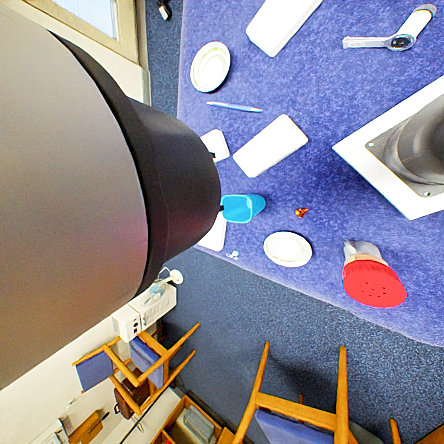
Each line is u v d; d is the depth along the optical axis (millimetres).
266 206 399
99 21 1048
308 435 757
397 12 230
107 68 1071
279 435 842
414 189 249
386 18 236
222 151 393
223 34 351
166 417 2174
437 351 812
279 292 1178
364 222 309
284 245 388
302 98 310
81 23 983
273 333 1298
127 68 1157
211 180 67
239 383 1678
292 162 346
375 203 295
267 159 348
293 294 1127
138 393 1683
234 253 465
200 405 2122
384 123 251
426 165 191
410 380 902
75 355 1409
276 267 426
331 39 272
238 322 1464
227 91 376
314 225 356
